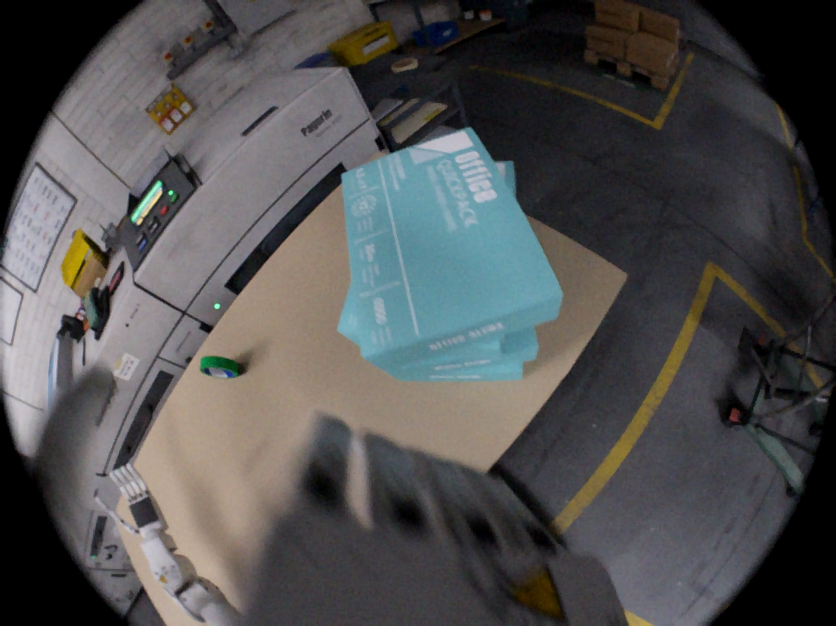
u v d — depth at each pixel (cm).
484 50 242.4
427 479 9.6
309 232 78.7
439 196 38.6
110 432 71.9
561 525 96.6
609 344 118.0
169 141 171.3
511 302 30.8
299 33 184.8
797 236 89.0
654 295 118.2
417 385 55.5
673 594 62.1
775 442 57.7
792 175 97.6
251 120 76.3
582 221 142.2
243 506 55.0
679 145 141.2
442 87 104.3
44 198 94.9
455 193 38.1
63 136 84.8
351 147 93.8
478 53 241.5
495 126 185.7
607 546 86.5
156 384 83.9
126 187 161.7
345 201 43.3
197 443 64.8
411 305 33.8
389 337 33.1
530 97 191.1
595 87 181.1
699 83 158.2
